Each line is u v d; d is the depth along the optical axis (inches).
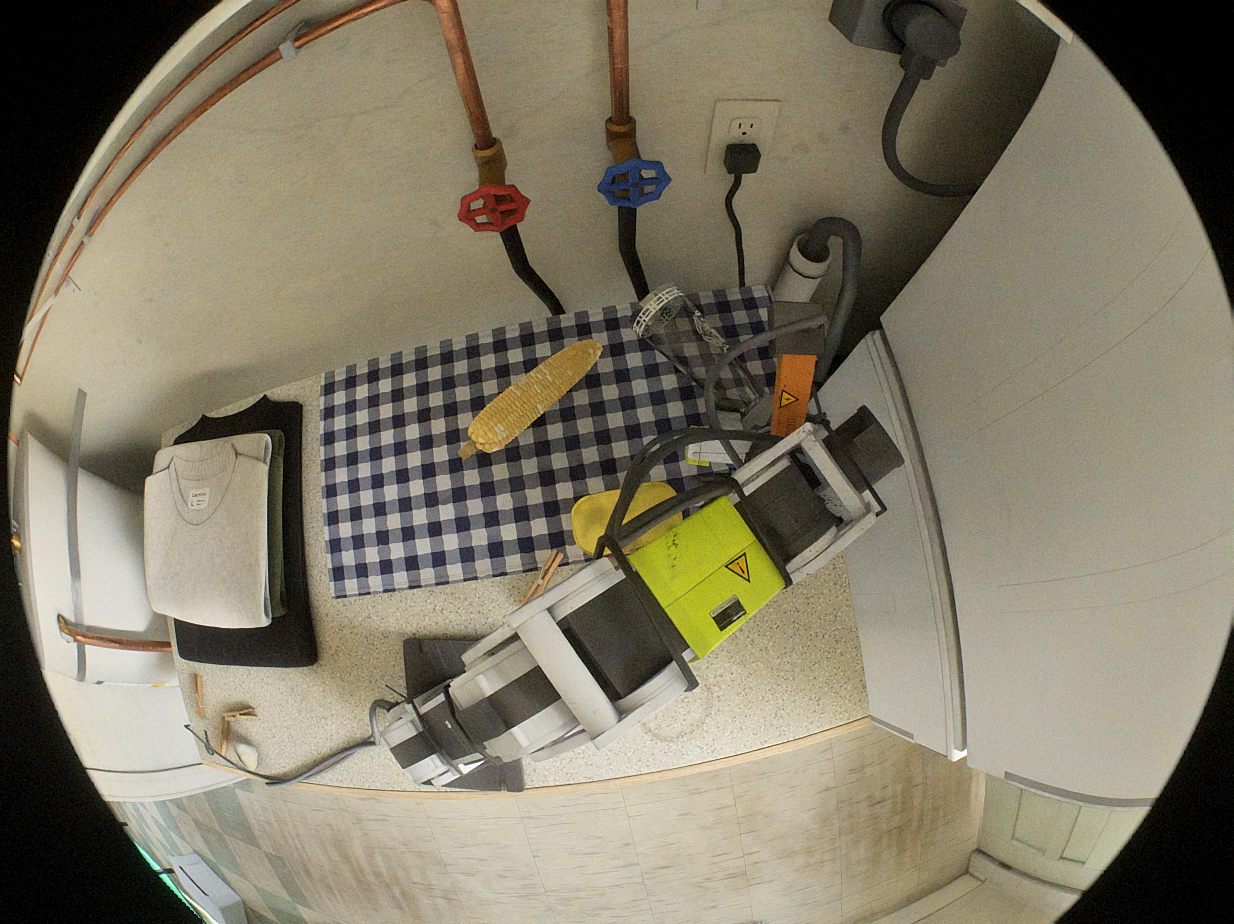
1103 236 9.04
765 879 48.80
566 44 13.17
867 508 14.10
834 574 22.77
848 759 52.36
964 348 19.18
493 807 51.54
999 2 6.75
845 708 21.38
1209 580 5.02
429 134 15.79
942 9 8.56
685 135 18.57
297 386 25.06
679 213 23.80
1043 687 15.07
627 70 13.57
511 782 20.45
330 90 11.87
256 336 24.39
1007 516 17.96
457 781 20.41
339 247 20.31
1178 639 6.58
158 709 35.21
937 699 24.45
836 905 46.94
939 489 23.30
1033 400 15.31
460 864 49.40
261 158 13.29
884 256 29.63
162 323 19.07
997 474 18.39
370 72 11.88
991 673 19.26
